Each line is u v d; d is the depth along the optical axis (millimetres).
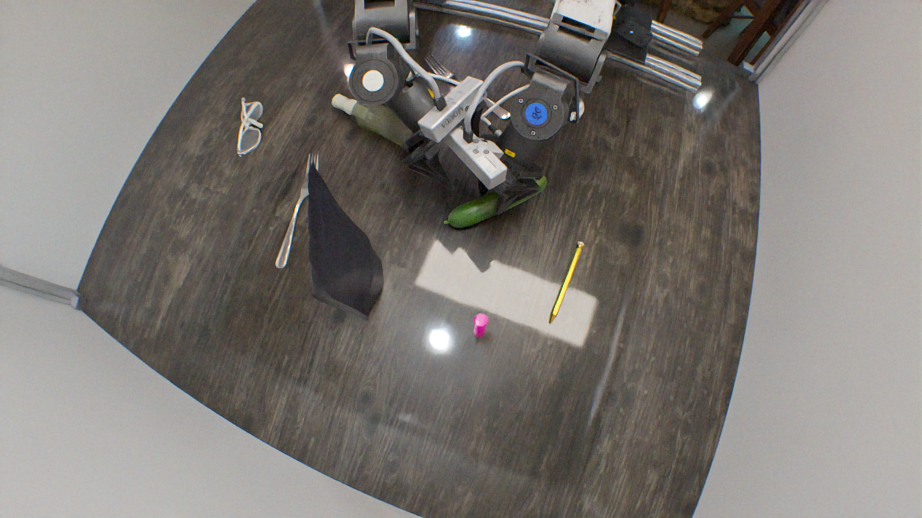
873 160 331
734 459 470
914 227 253
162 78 645
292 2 777
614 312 584
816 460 314
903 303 255
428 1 711
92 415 302
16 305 377
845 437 284
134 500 229
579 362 566
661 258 605
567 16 368
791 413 391
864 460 245
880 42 300
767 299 534
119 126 588
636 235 614
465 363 568
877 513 198
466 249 610
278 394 556
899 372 238
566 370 564
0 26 234
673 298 588
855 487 241
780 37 569
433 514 513
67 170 498
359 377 563
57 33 351
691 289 591
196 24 658
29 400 232
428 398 556
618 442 536
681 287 592
